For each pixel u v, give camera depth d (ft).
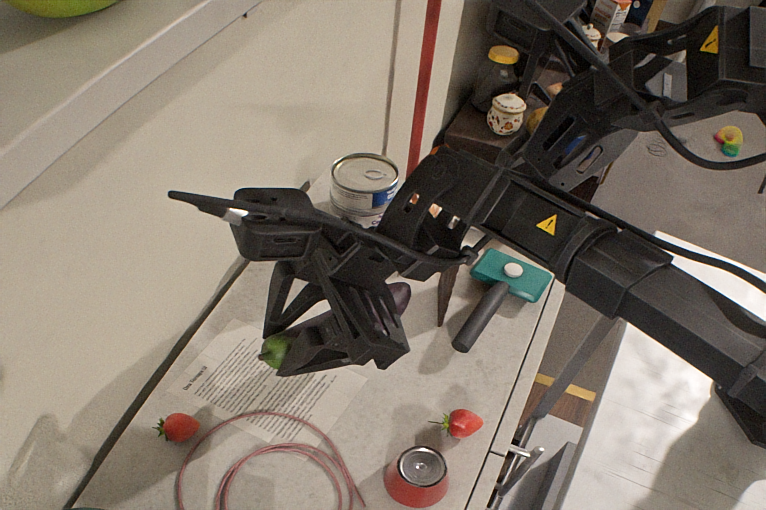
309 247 1.123
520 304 2.296
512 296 2.313
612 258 0.958
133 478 1.895
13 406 1.502
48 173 1.254
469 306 2.278
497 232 1.135
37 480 1.740
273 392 2.063
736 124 7.838
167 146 1.622
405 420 2.034
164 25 0.671
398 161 4.040
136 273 1.787
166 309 2.059
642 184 6.934
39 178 1.236
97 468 2.063
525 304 2.297
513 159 1.305
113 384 1.941
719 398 2.223
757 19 0.825
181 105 1.583
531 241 1.048
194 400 2.036
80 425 1.852
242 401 2.042
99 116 0.646
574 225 0.993
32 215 1.271
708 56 0.875
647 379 2.246
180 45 0.710
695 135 7.588
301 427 2.005
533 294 2.215
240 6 0.780
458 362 2.154
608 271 0.940
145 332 1.994
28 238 1.294
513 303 2.297
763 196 7.034
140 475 1.901
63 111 0.591
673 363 2.290
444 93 4.377
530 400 5.353
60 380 1.656
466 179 1.085
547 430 4.406
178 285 2.063
